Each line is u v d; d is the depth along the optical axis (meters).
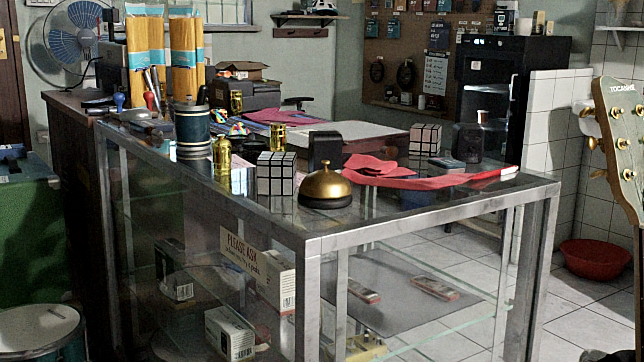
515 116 2.890
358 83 4.525
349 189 0.881
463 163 1.074
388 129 1.358
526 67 2.837
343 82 4.679
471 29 3.519
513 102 2.888
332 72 4.741
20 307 1.608
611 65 2.877
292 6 4.402
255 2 4.226
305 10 4.228
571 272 2.860
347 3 4.503
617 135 0.712
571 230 3.169
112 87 2.021
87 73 3.397
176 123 1.212
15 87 3.482
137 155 1.310
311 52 4.587
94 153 1.630
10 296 1.731
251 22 4.269
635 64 2.782
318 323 0.813
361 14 4.384
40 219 1.731
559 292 2.661
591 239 3.006
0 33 3.374
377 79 4.301
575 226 3.156
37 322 1.531
